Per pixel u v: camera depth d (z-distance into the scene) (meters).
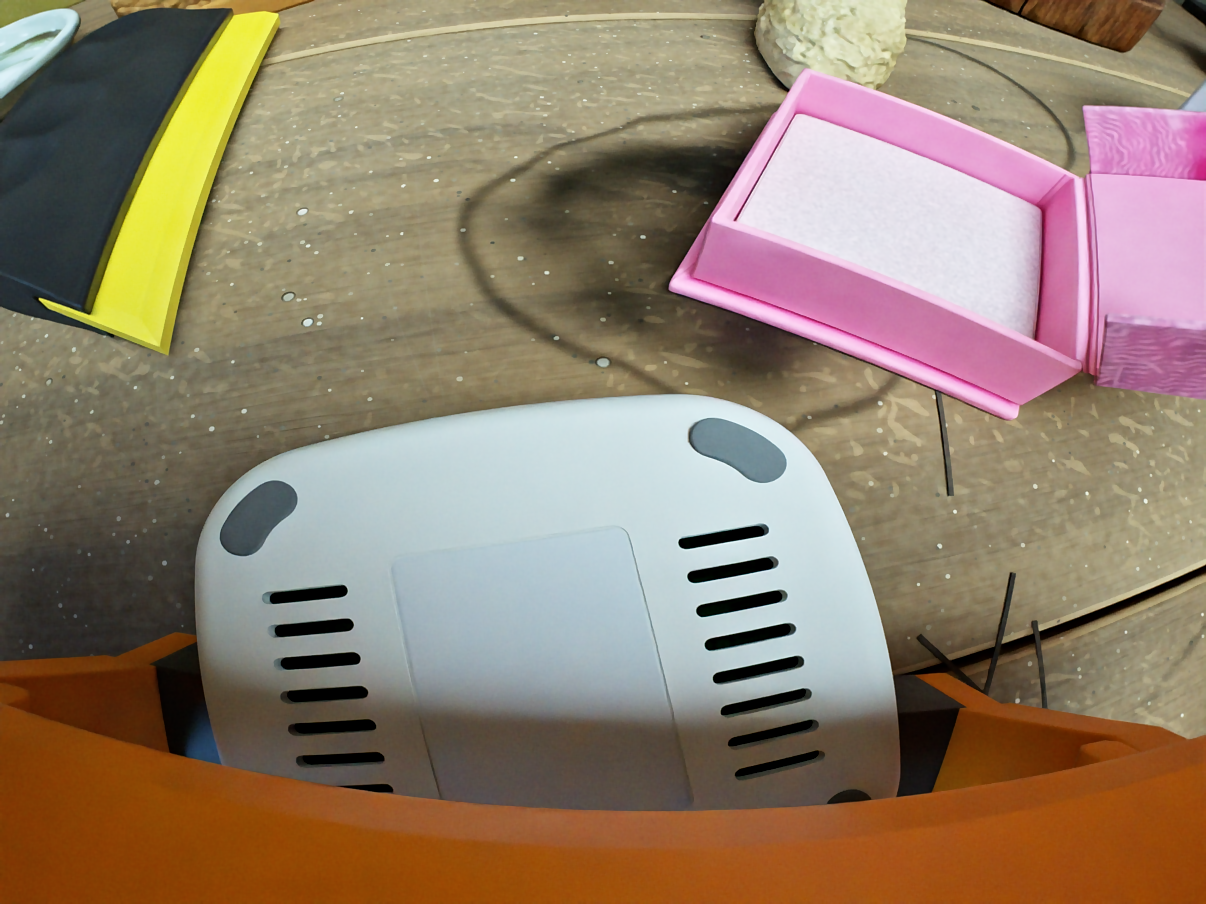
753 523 0.063
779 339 0.105
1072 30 0.159
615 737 0.056
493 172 0.119
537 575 0.061
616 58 0.135
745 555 0.062
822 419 0.100
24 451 0.098
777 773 0.054
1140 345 0.065
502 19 0.143
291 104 0.130
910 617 0.089
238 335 0.106
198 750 0.063
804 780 0.054
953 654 0.087
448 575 0.061
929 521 0.094
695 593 0.060
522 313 0.107
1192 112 0.068
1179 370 0.065
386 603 0.060
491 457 0.065
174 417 0.100
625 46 0.137
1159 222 0.082
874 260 0.102
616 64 0.134
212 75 0.121
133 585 0.090
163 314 0.098
